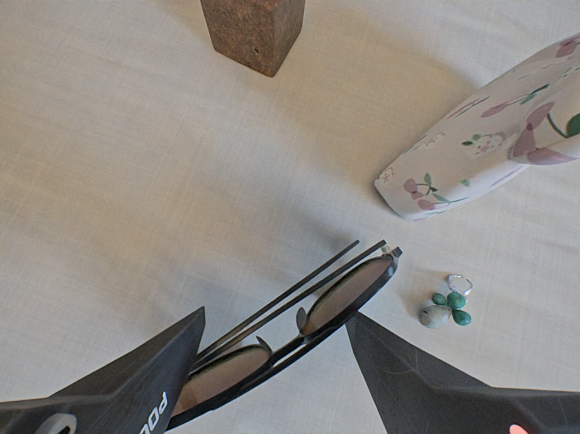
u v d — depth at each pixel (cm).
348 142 16.3
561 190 16.5
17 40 16.4
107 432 5.7
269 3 12.0
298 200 15.4
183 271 14.3
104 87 16.1
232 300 14.1
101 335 13.4
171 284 14.1
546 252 15.6
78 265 14.0
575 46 10.1
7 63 16.1
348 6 18.3
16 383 12.8
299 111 16.5
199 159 15.5
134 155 15.4
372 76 17.3
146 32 17.0
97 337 13.4
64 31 16.7
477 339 14.4
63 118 15.6
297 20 15.7
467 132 9.9
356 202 15.6
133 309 13.7
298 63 17.2
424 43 18.1
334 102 16.8
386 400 8.0
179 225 14.7
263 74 16.9
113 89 16.1
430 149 11.1
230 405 13.1
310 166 15.8
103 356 13.2
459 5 18.9
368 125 16.6
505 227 15.8
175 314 13.8
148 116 15.9
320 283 10.9
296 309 14.2
